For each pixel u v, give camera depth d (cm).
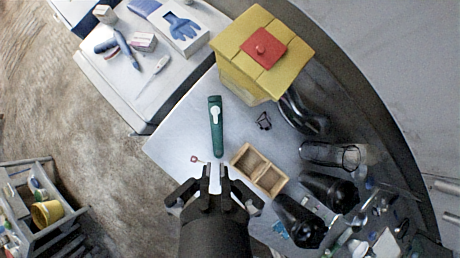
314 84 52.8
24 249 42.7
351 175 53.4
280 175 49.6
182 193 18.8
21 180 86.6
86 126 124.6
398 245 57.4
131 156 129.3
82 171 122.2
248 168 48.7
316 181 39.8
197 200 18.2
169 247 129.0
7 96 106.3
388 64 10.0
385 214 55.7
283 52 28.3
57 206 89.6
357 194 29.4
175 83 52.7
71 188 119.3
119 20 50.9
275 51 28.2
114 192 125.7
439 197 12.6
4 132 104.2
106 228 122.2
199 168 47.7
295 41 29.3
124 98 52.1
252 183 44.5
